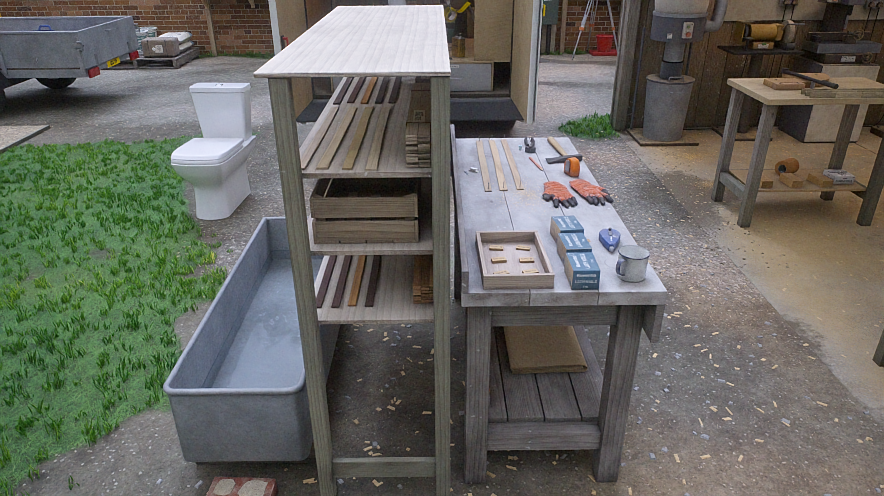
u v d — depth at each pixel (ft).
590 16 32.411
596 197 7.799
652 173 16.568
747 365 9.276
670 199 14.965
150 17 32.289
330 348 8.612
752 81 13.549
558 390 7.634
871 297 10.940
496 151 9.566
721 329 10.112
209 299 11.036
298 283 5.846
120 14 32.216
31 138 19.815
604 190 8.011
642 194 15.260
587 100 23.639
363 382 8.997
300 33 15.360
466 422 6.915
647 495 7.166
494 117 16.946
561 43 32.449
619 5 32.185
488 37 16.565
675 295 11.019
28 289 11.415
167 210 14.428
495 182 8.452
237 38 32.775
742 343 9.767
